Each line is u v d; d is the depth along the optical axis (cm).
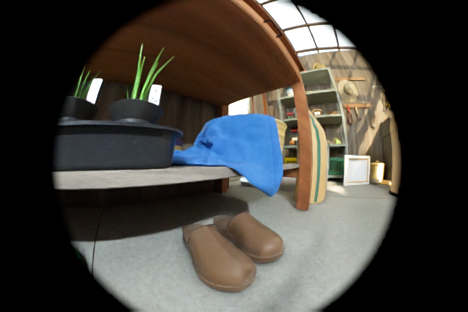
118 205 48.0
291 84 52.4
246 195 84.2
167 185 71.1
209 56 37.8
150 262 19.4
